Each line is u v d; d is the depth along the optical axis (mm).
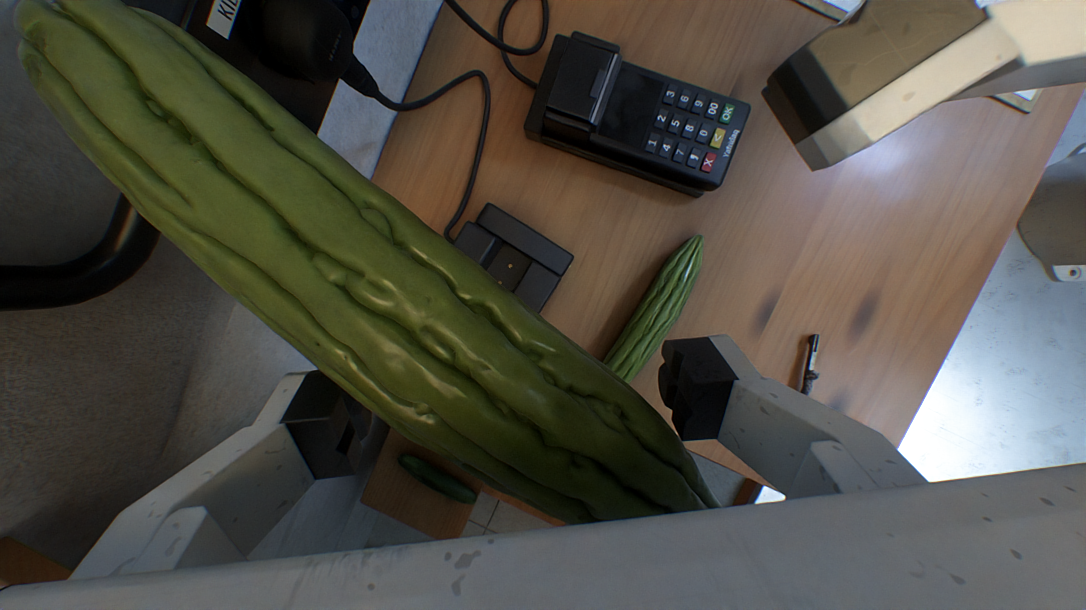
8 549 225
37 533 253
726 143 369
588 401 81
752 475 419
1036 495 52
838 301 404
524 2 410
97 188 207
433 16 418
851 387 408
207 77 76
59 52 71
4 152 169
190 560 58
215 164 73
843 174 398
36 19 72
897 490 54
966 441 575
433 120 422
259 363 392
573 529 51
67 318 219
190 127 72
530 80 399
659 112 370
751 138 402
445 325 71
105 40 74
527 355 78
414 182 426
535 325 80
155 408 299
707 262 411
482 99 417
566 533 51
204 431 359
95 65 70
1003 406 570
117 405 269
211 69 80
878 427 408
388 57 379
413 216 80
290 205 70
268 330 384
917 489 54
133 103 70
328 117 340
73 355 230
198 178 69
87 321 229
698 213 409
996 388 569
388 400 74
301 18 186
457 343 71
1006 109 385
